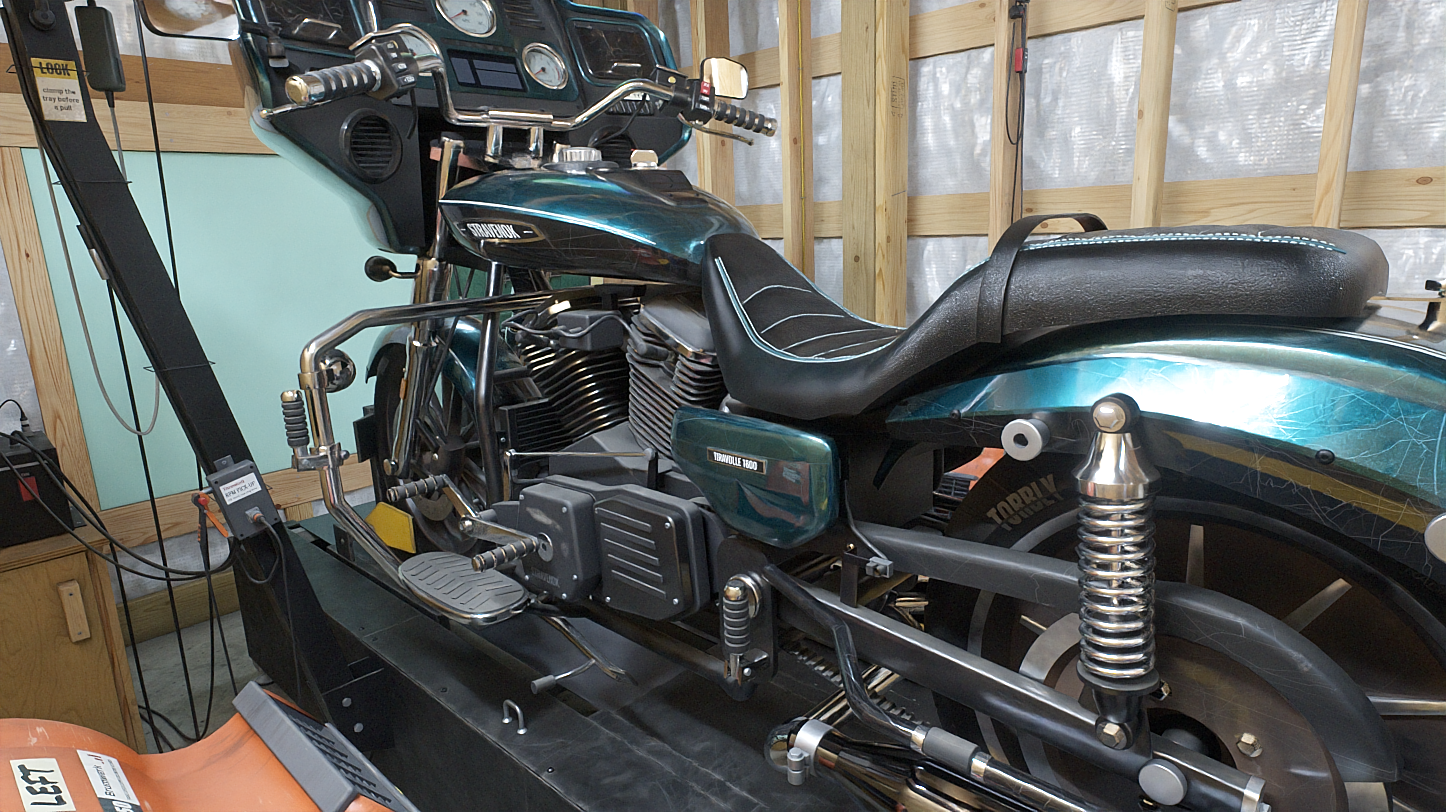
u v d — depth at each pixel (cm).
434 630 177.7
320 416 133.5
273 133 126.8
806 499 93.9
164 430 272.5
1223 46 224.9
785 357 100.2
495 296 155.9
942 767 82.2
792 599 97.6
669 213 120.2
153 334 133.5
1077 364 74.8
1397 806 73.8
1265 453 63.7
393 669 165.0
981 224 281.4
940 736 74.2
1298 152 218.9
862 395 85.6
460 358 173.0
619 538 121.9
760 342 105.4
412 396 175.5
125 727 198.3
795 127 296.8
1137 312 71.0
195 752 96.3
